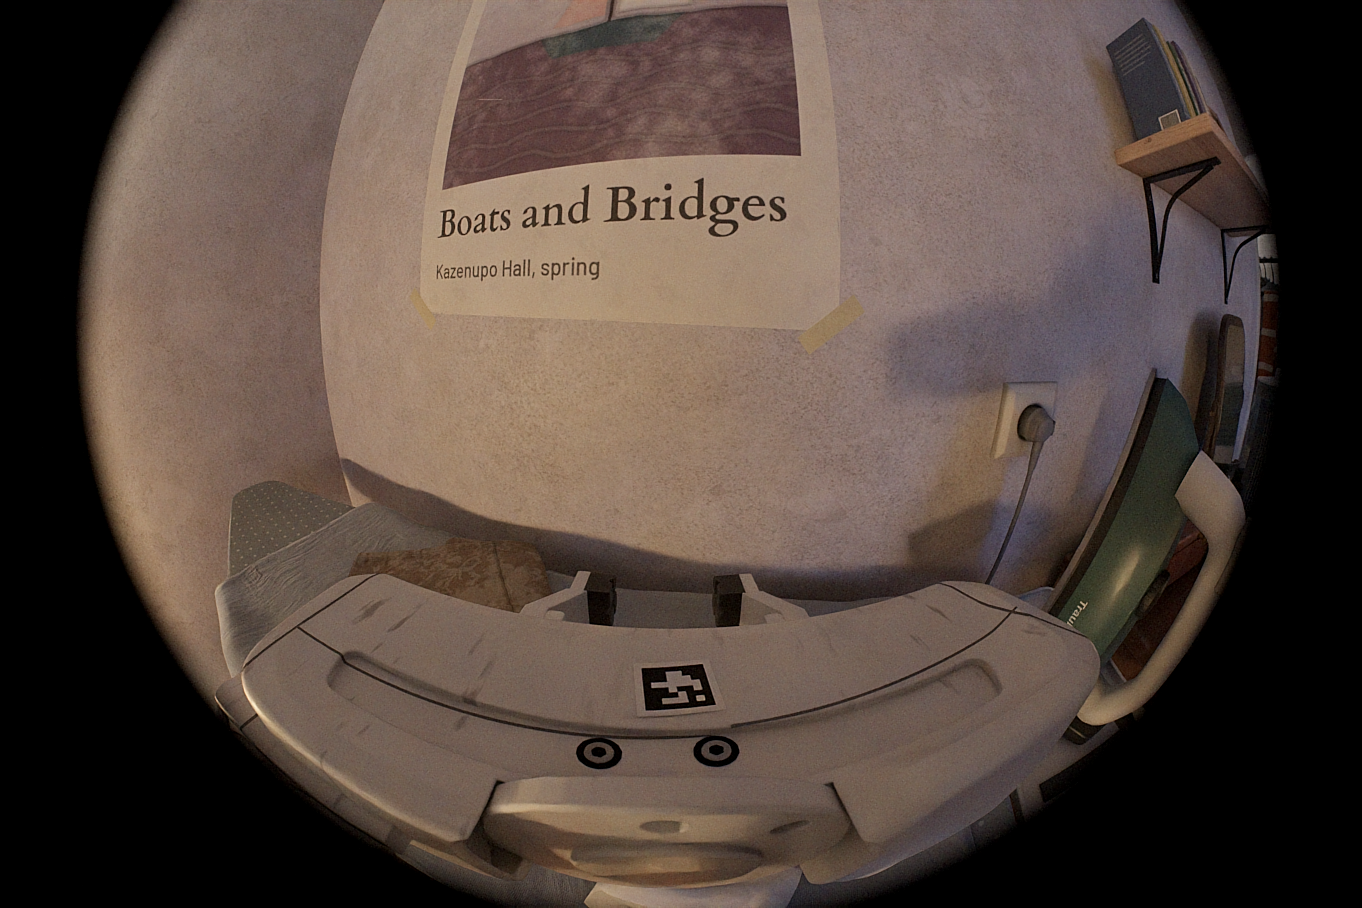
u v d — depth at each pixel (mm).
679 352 347
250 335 333
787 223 316
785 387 329
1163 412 84
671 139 330
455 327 403
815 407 324
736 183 322
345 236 456
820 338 317
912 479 307
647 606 291
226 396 275
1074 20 179
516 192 369
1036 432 238
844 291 311
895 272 299
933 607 67
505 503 411
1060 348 258
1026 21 213
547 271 368
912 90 275
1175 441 68
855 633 66
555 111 353
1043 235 255
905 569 312
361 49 435
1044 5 194
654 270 344
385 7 427
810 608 273
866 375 312
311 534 257
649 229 342
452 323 404
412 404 435
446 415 420
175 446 148
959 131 268
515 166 368
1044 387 256
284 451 386
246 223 303
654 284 345
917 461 305
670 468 358
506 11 360
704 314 338
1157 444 83
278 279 389
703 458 350
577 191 354
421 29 399
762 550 345
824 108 297
